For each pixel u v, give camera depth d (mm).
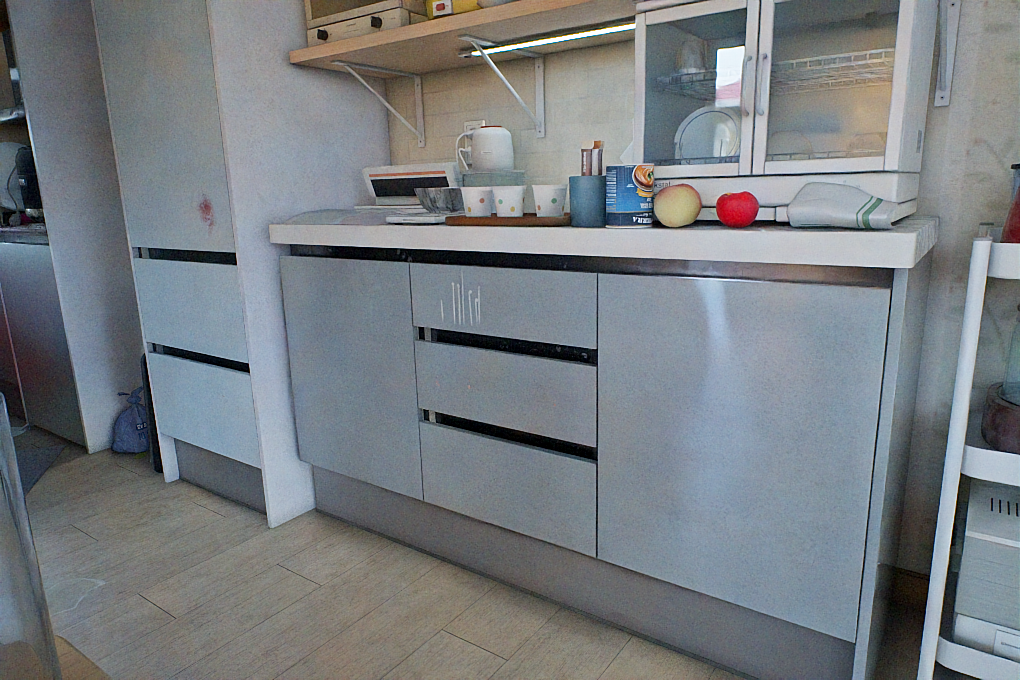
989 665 1085
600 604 1480
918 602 1499
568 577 1518
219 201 1772
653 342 1234
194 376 2031
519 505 1505
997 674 1081
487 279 1429
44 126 2320
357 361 1730
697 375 1197
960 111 1287
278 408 1919
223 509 2075
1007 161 1261
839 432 1076
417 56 1753
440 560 1756
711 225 1235
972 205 1305
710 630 1333
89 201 2460
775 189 1145
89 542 1898
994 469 1027
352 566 1739
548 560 1543
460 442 1573
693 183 1224
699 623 1344
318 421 1879
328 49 1706
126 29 1867
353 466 1827
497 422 1494
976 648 1137
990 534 1094
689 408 1218
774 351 1110
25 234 2505
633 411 1287
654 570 1331
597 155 1283
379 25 1638
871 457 1055
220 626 1511
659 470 1280
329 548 1830
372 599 1596
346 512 1958
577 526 1421
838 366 1057
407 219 1529
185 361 2044
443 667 1362
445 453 1609
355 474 1829
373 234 1575
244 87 1726
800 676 1242
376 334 1667
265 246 1827
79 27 2373
